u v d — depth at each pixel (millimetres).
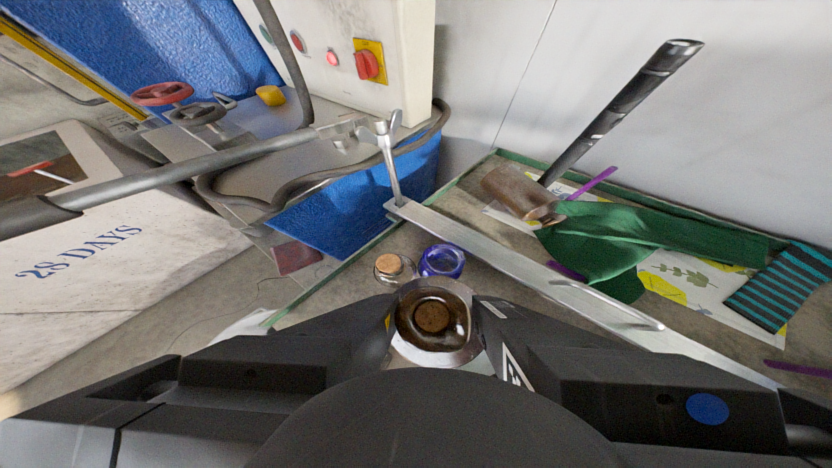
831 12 165
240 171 284
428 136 313
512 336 63
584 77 281
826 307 253
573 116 327
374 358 70
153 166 943
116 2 277
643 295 270
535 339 61
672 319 252
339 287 292
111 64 306
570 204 345
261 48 405
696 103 244
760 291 263
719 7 189
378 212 452
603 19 232
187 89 289
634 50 238
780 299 257
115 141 916
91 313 802
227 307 943
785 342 235
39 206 147
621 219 323
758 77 207
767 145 239
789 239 298
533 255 308
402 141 321
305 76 373
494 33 298
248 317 540
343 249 459
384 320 84
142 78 333
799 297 258
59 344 799
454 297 100
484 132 447
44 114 785
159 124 401
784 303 254
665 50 159
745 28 190
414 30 217
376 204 421
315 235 348
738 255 285
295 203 257
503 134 424
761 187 270
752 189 277
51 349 792
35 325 705
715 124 248
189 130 318
